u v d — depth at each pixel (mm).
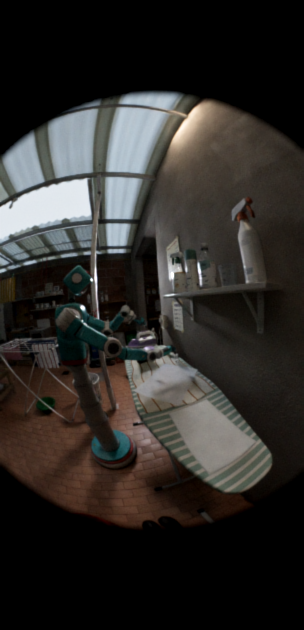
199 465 151
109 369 2295
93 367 2329
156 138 483
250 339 395
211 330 615
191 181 530
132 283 3106
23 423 575
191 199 584
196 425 291
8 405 678
